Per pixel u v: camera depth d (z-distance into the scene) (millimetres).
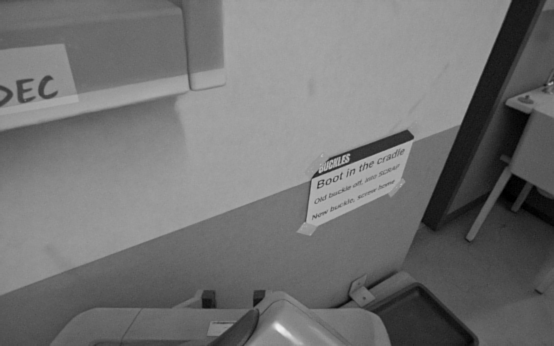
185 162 329
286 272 538
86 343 200
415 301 704
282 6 296
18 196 262
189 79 169
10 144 241
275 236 471
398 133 493
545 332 1619
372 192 543
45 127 247
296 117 374
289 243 498
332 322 217
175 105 292
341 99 397
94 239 320
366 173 504
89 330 213
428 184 645
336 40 347
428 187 652
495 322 1653
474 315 1680
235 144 350
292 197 445
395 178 559
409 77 442
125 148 289
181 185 341
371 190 538
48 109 141
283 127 372
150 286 393
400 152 524
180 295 430
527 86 1740
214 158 345
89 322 222
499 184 1828
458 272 1884
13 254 285
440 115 535
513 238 2103
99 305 367
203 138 325
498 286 1820
